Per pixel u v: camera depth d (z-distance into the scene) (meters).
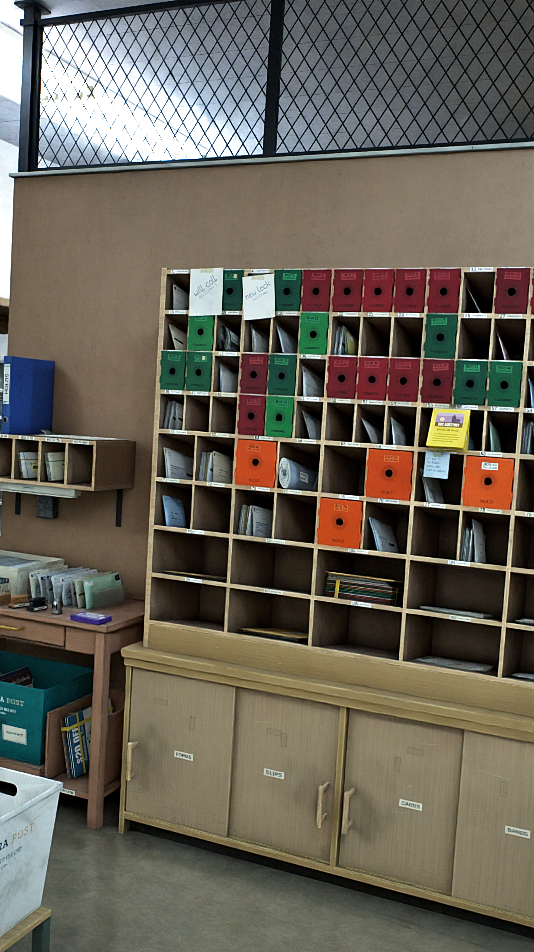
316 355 2.870
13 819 1.974
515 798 2.659
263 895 2.847
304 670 2.938
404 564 3.173
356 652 2.917
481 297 2.883
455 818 2.751
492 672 2.841
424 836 2.792
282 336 2.967
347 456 3.074
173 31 3.908
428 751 2.775
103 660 3.164
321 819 2.861
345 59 4.102
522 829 2.654
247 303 2.948
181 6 3.466
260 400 2.950
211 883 2.900
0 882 1.970
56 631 3.245
